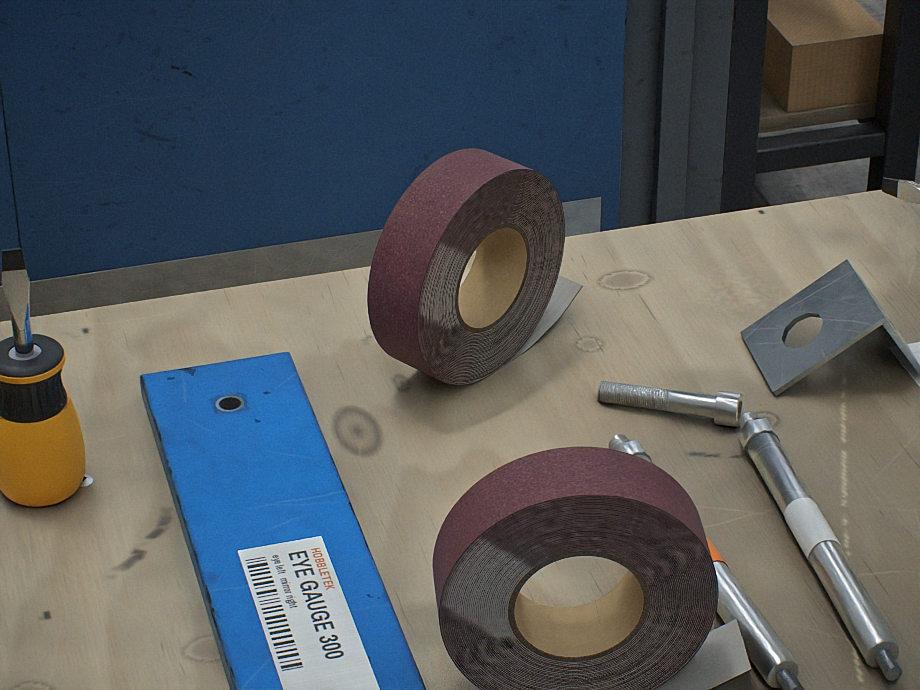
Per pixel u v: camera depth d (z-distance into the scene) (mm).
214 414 888
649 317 962
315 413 905
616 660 753
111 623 801
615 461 732
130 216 2120
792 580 820
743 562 828
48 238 2109
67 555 832
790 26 2522
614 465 730
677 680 771
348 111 2126
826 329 919
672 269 994
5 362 827
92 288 2148
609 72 2182
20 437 835
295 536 825
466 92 2151
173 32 2035
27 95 2028
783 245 1010
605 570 825
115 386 921
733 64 2420
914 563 828
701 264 997
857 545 836
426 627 799
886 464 877
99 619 803
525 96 2171
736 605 791
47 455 839
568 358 937
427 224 872
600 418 902
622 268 995
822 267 995
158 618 803
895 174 2554
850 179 2811
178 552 834
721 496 861
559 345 945
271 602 794
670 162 2300
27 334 826
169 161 2102
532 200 905
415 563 828
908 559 829
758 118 2465
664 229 1022
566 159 2220
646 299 974
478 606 736
